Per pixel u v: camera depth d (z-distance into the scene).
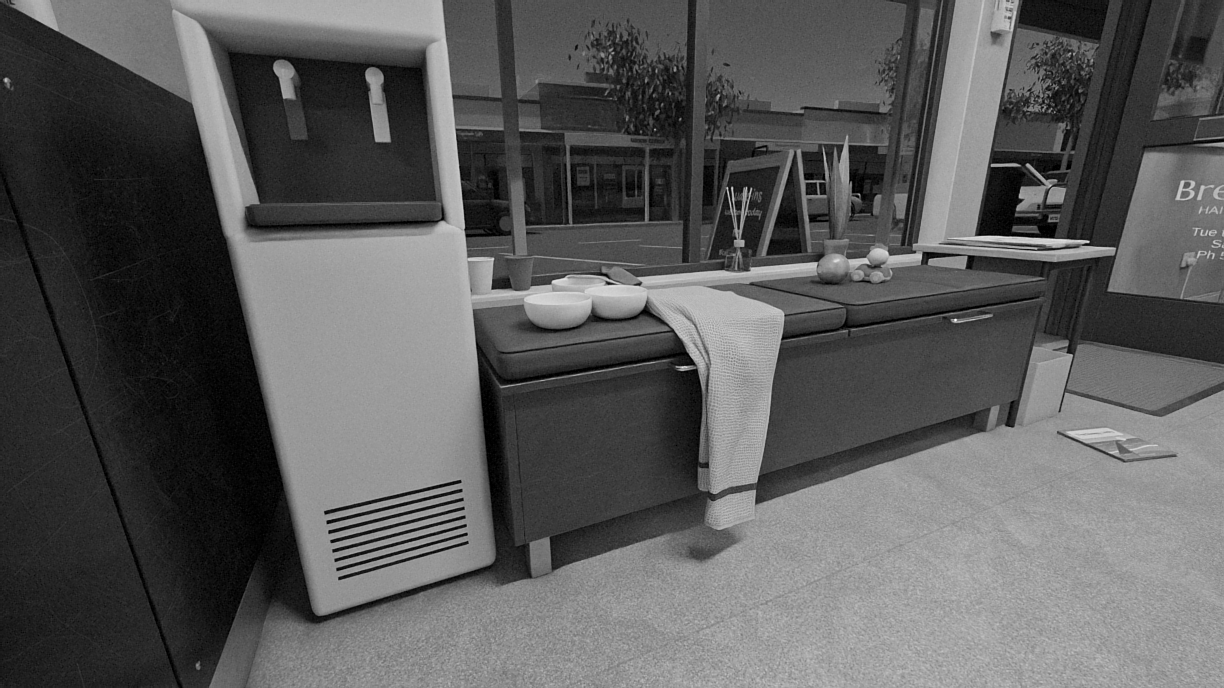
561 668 0.727
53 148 0.449
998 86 1.704
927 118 1.747
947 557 0.936
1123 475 1.198
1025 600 0.833
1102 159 2.156
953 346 1.215
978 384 1.304
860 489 1.161
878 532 1.010
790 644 0.759
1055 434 1.410
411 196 0.800
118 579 0.455
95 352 0.468
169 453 0.580
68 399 0.423
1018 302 1.266
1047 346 2.232
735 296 1.071
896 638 0.766
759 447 0.954
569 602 0.847
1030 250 1.378
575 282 1.082
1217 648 0.739
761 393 0.939
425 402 0.785
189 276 0.705
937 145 1.756
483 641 0.775
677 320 0.856
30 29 0.450
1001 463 1.262
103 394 0.472
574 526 0.880
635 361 0.852
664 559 0.945
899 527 1.024
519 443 0.794
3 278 0.371
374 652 0.759
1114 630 0.773
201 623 0.599
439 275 0.746
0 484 0.343
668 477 0.942
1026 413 1.452
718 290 1.170
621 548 0.978
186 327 0.672
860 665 0.723
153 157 0.645
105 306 0.494
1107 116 2.115
